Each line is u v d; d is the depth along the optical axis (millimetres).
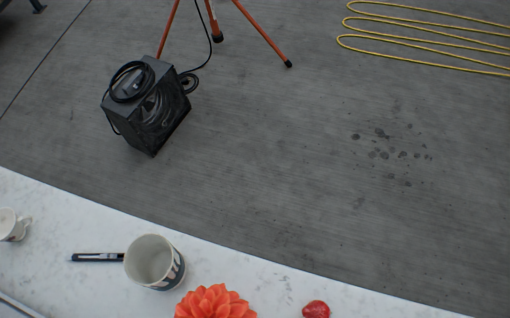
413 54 1742
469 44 1734
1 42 2285
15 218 646
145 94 1426
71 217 697
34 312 564
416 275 1246
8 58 2178
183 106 1678
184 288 603
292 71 1779
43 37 2225
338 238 1353
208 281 604
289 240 1374
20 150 1772
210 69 1856
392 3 1942
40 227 694
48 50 2145
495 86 1591
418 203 1375
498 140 1457
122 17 2189
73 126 1797
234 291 540
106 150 1692
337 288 572
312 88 1712
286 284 586
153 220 1485
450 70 1667
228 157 1586
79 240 670
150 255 600
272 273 598
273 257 1350
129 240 658
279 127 1628
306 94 1699
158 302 596
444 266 1246
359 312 549
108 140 1720
